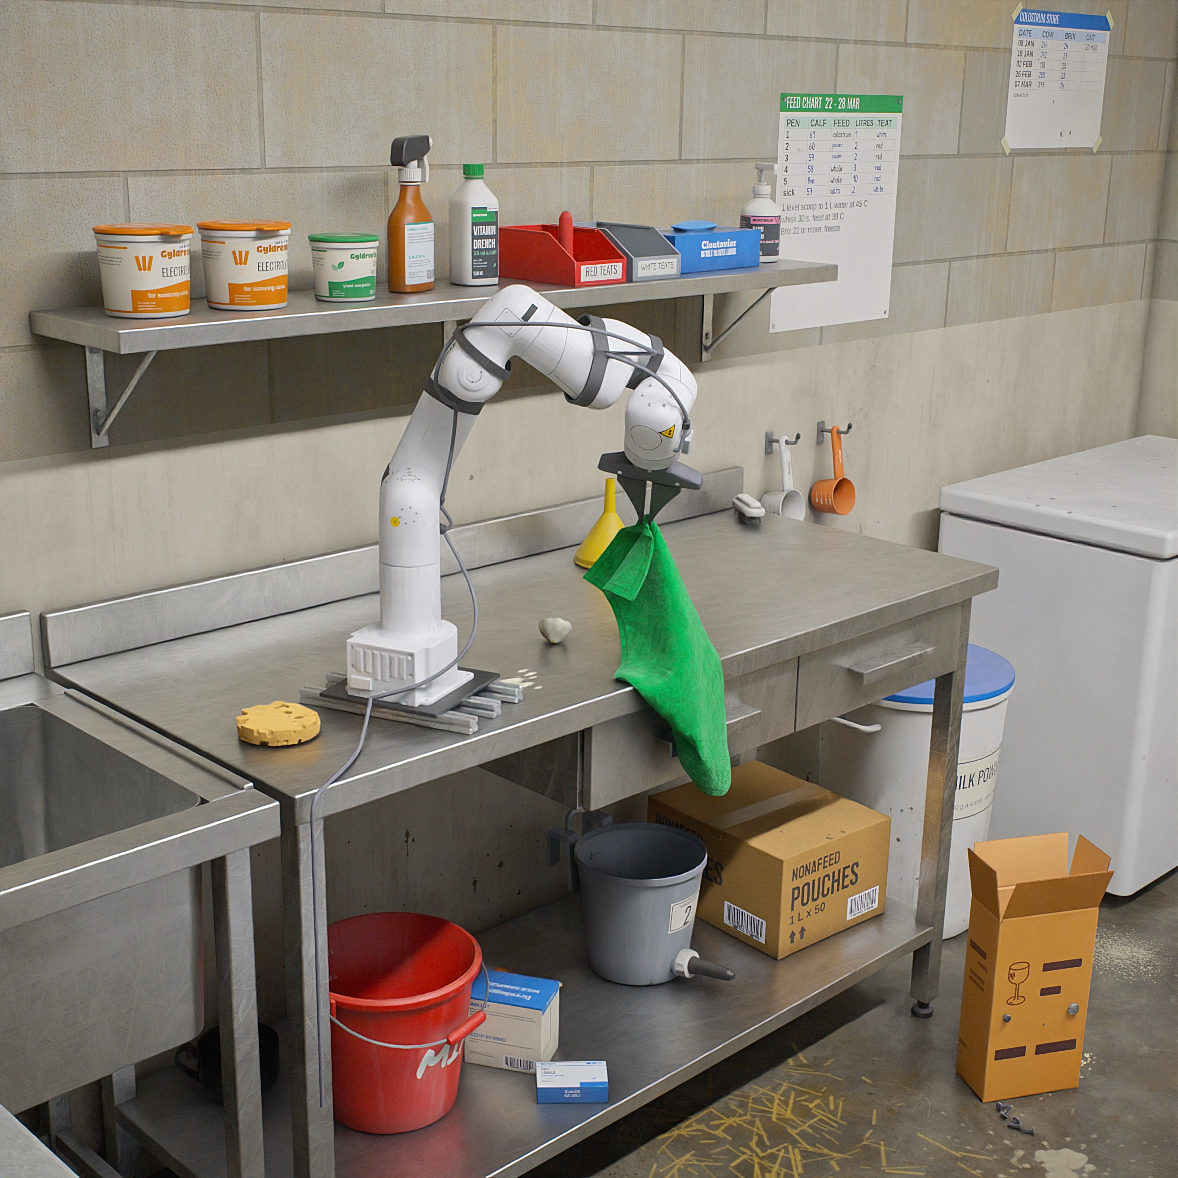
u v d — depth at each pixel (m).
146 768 2.027
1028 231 3.922
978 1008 2.928
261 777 1.999
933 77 3.533
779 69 3.186
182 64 2.317
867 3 3.327
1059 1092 2.972
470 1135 2.486
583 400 2.121
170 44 2.298
